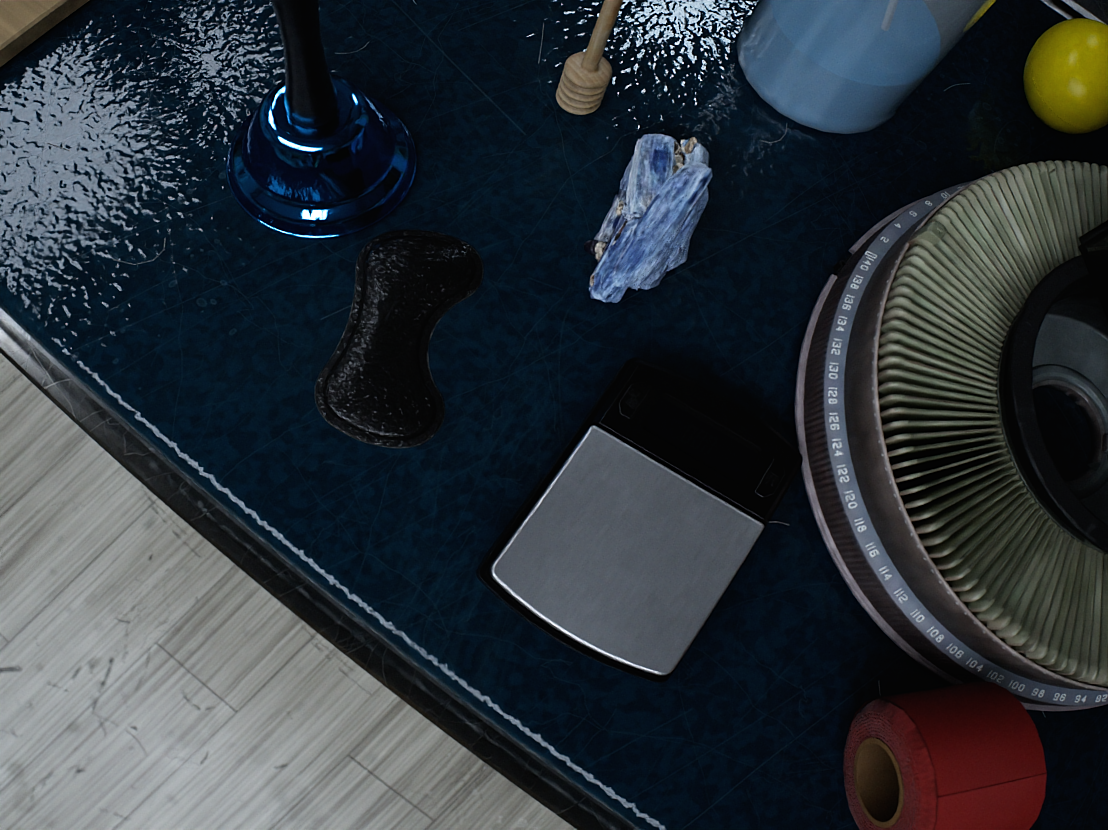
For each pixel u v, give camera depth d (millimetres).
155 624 1179
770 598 304
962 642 269
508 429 330
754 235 359
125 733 1121
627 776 282
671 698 292
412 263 350
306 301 351
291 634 1174
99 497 1247
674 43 397
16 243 362
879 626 292
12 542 1222
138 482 1256
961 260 295
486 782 1094
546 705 292
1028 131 380
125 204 368
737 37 394
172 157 376
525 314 347
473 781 1095
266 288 353
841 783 277
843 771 274
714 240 359
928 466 313
